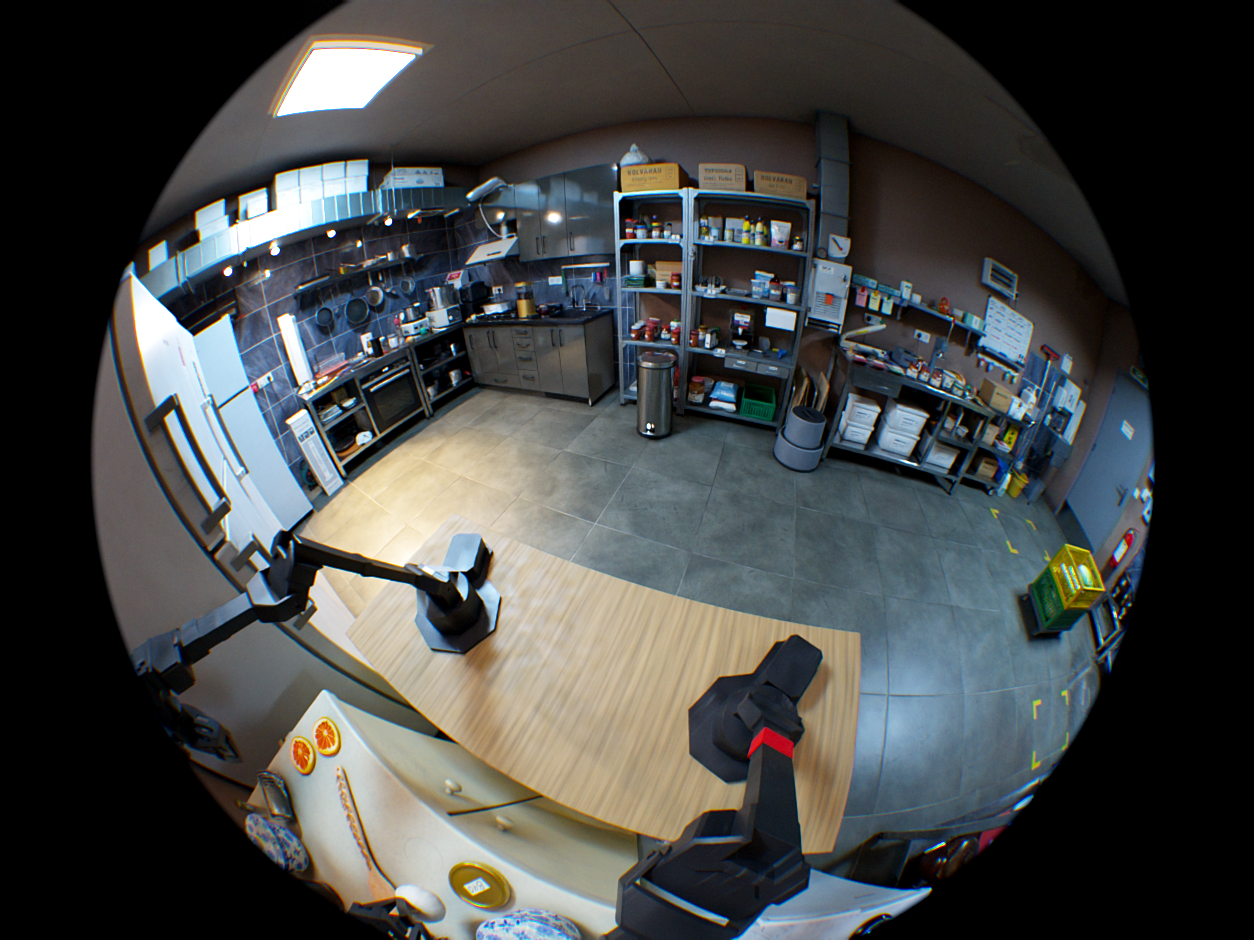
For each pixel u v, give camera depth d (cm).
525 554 73.5
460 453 254.2
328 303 199.9
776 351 251.3
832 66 49.0
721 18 38.2
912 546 150.6
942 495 184.2
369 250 218.7
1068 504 97.2
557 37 58.0
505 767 34.1
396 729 40.6
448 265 323.7
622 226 229.5
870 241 168.1
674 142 183.7
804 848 17.1
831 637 50.7
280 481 154.3
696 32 53.2
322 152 80.3
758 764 17.6
